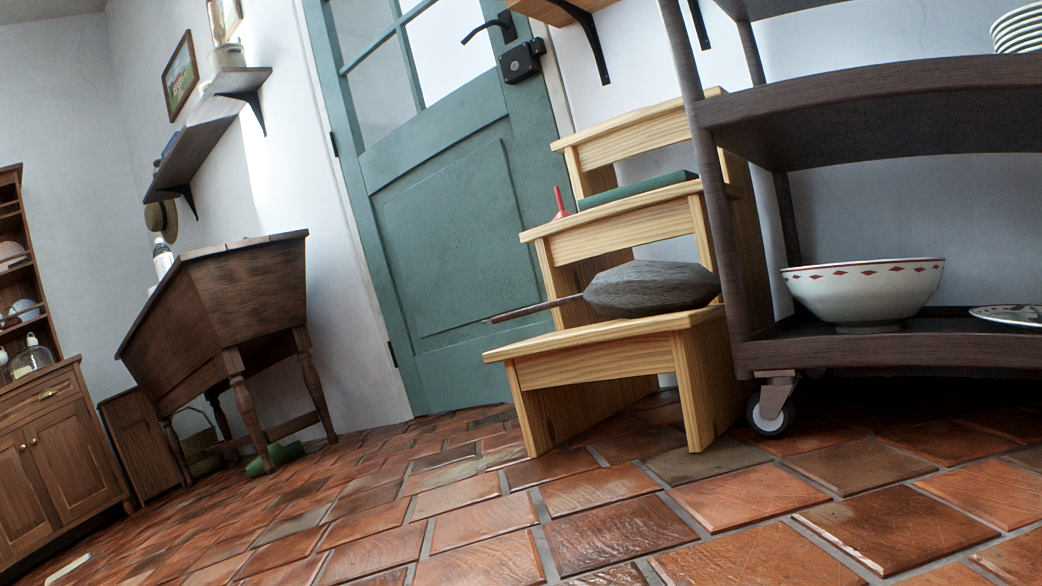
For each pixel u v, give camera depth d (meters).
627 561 0.537
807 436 0.743
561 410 0.987
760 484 0.619
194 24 1.343
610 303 0.772
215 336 1.467
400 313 1.666
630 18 0.821
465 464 1.036
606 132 0.861
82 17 1.463
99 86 1.774
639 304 0.743
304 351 1.765
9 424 1.722
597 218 0.803
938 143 0.597
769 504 0.564
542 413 0.944
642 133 0.840
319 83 1.290
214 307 1.417
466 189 1.293
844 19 0.630
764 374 0.694
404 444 1.456
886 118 0.492
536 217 1.237
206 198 1.914
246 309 1.514
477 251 1.391
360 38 1.375
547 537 0.627
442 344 1.657
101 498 2.190
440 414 1.822
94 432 2.106
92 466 2.129
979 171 0.674
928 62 0.358
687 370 0.712
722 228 0.608
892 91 0.402
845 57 0.679
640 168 1.033
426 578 0.602
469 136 1.199
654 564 0.510
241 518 1.216
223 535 1.111
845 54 0.675
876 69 0.395
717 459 0.733
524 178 1.201
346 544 0.786
